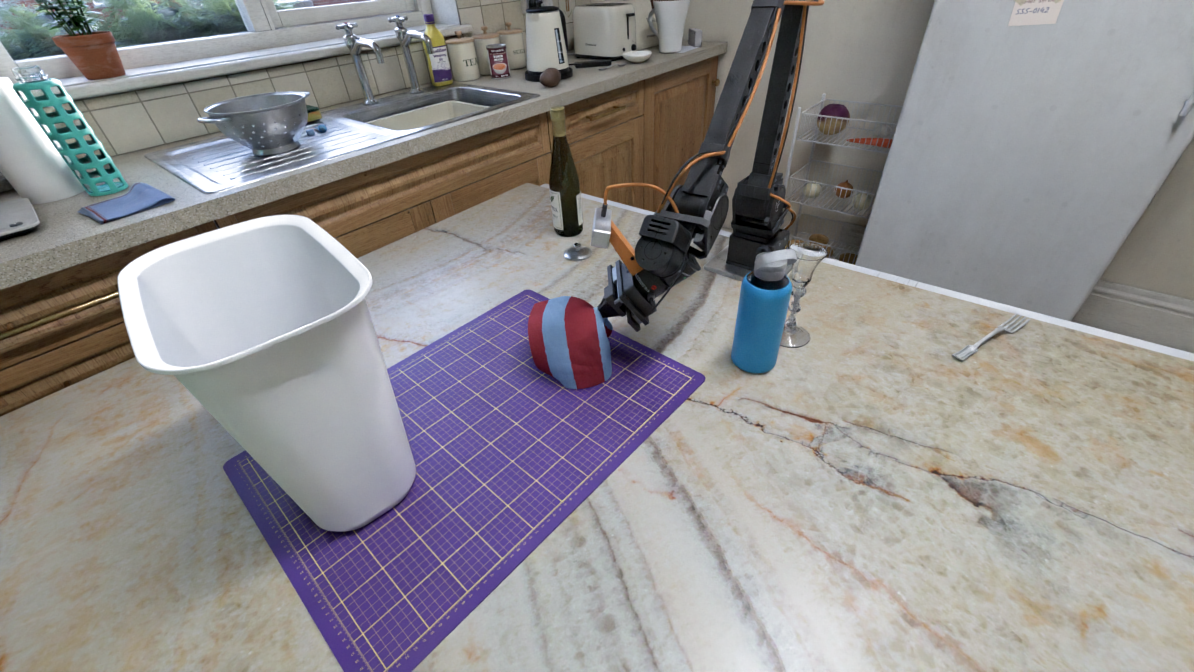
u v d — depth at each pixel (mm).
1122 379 756
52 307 924
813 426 717
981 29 1250
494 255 1192
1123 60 1126
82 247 897
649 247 683
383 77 1767
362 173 1267
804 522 599
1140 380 752
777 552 572
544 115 1658
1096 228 1295
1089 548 556
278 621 543
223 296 627
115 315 996
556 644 508
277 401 457
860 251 1719
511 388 814
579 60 2126
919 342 850
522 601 544
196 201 1013
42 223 963
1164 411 703
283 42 1647
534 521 618
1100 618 500
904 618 510
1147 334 1825
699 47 2218
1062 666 470
